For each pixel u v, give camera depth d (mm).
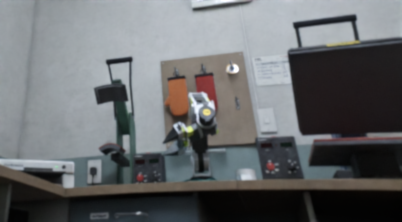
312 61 1806
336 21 2060
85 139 2510
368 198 1575
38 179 1506
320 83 1832
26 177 1432
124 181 2341
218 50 2511
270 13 2521
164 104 2445
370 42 1756
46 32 2934
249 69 2410
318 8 2454
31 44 2926
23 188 1500
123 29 2764
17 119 2625
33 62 2856
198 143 2054
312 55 1798
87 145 2490
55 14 2981
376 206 1730
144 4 2802
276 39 2442
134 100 2526
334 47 1786
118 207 1651
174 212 1588
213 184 1553
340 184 1452
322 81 1827
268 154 1968
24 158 2572
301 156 2154
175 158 2315
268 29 2481
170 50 2600
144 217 1610
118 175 2142
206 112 1695
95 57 2733
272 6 2537
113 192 1642
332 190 1468
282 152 1956
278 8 2521
